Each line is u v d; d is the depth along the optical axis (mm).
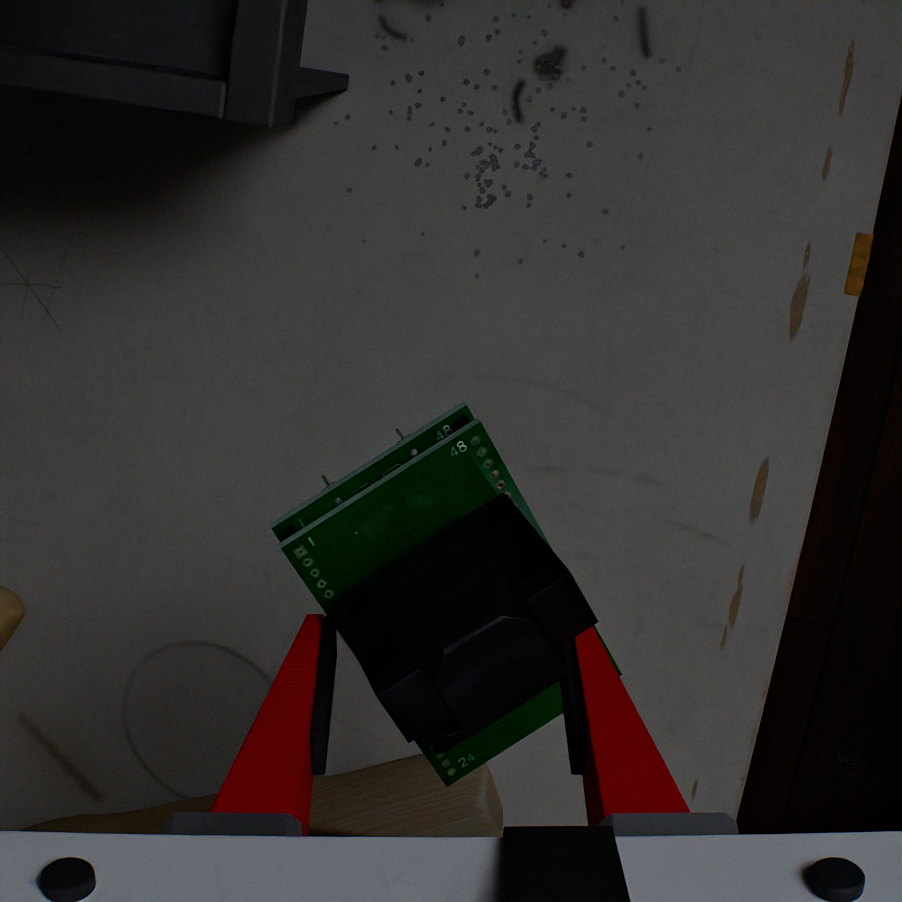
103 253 433
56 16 342
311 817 428
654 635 427
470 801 406
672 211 394
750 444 406
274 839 174
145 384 441
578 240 402
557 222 402
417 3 394
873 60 373
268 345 429
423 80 400
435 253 411
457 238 409
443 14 394
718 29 379
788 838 173
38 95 425
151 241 429
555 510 423
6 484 461
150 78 330
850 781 1203
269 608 451
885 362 1109
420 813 409
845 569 1158
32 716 481
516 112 395
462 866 170
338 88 396
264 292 425
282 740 214
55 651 473
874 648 1169
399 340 420
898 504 1135
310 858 171
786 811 1222
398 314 418
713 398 405
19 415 453
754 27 377
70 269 437
